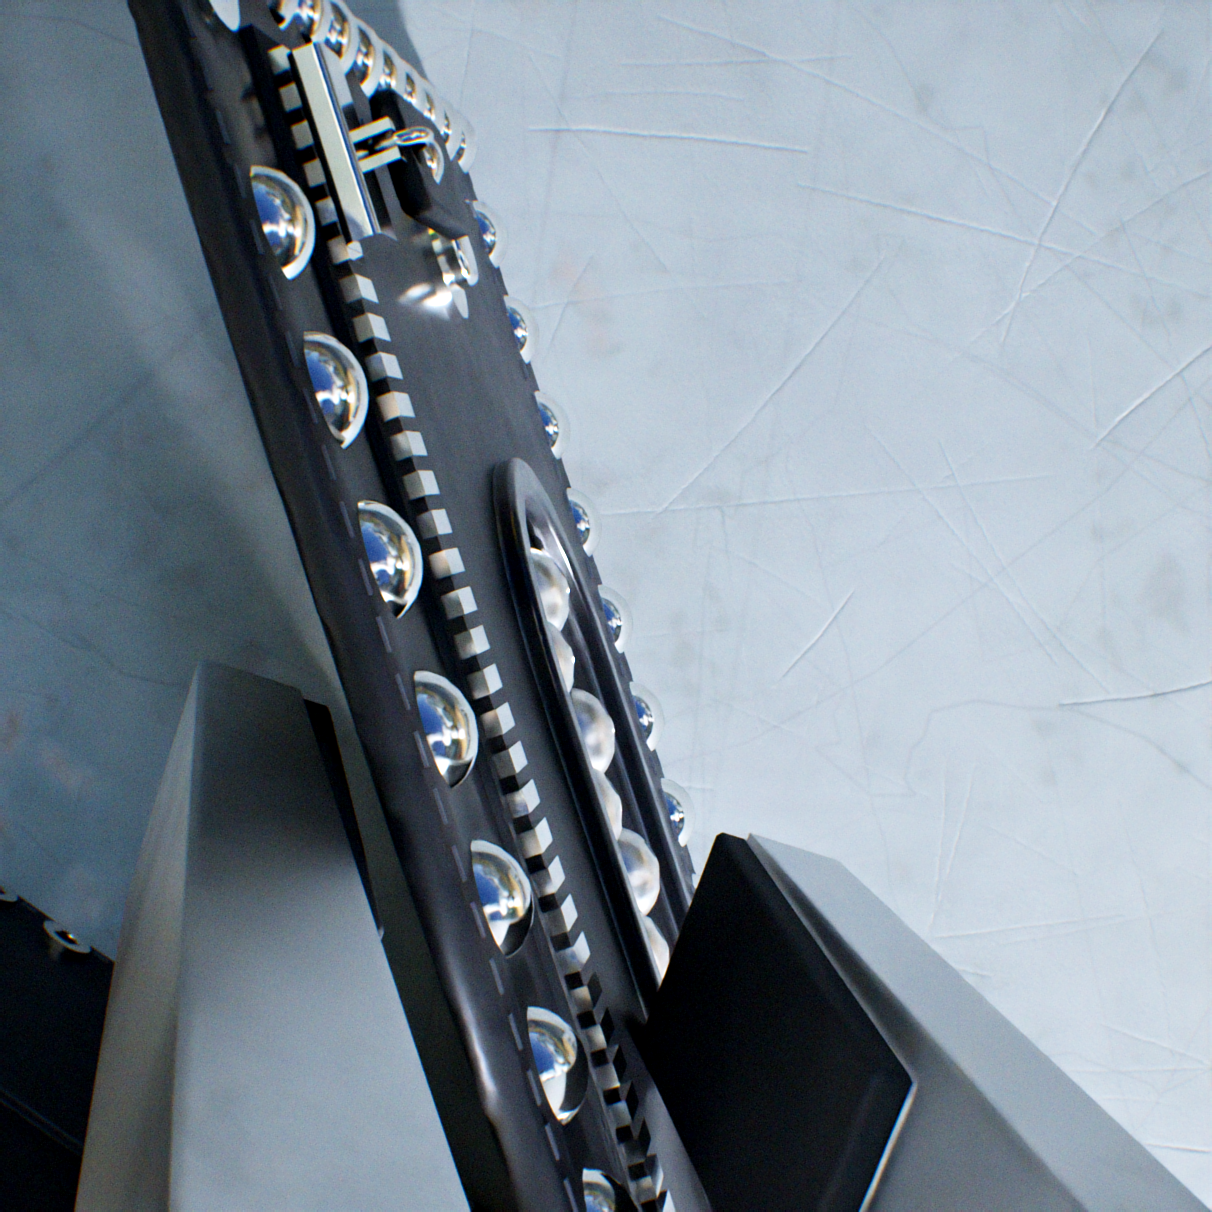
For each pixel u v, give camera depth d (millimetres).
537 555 153
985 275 187
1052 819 191
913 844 192
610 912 137
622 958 136
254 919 84
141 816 199
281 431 101
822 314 189
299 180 112
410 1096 72
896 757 192
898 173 187
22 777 200
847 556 191
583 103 189
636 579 193
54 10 193
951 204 187
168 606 197
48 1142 162
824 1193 104
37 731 199
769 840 133
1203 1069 191
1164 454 187
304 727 117
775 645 192
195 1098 65
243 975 77
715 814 194
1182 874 190
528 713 130
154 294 194
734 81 188
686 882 178
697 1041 126
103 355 195
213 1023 72
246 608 196
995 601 190
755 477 191
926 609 190
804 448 190
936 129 187
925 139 187
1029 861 191
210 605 196
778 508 191
